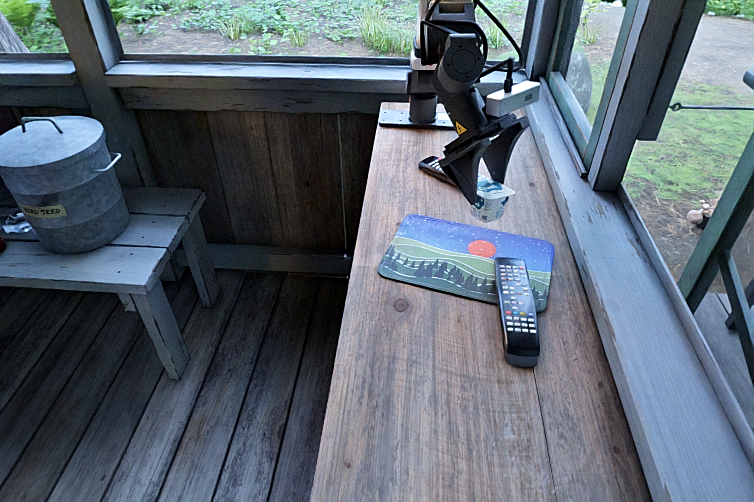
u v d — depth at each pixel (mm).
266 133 1508
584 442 574
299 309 1744
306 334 1659
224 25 4029
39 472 1298
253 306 1755
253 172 1598
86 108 1451
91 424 1406
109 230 1342
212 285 1736
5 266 1287
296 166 1571
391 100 1363
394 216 910
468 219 902
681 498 479
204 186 1647
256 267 1798
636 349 619
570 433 583
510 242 847
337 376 646
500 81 1273
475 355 670
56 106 1452
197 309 1746
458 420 597
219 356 1590
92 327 1683
